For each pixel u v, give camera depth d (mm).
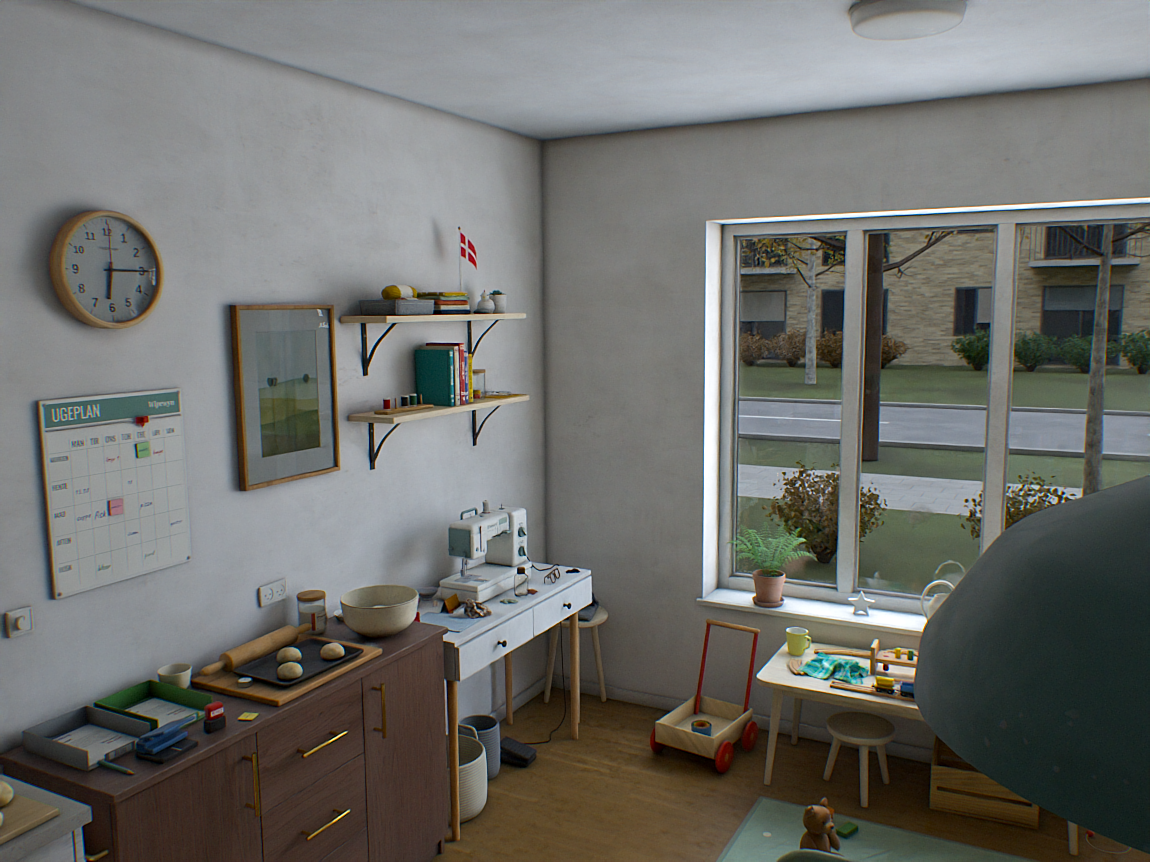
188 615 2798
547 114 3820
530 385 4447
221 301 2842
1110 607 444
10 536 2318
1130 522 485
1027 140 3491
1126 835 405
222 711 2431
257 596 3030
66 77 2381
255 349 2945
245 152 2892
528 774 3849
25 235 2311
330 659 2834
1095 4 2472
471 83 3280
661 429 4306
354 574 3432
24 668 2367
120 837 2138
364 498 3458
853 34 2726
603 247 4333
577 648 4104
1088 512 518
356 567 3440
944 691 506
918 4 2350
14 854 1730
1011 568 511
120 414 2551
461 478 3993
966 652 503
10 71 2258
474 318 3656
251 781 2475
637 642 4492
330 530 3310
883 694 3484
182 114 2687
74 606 2477
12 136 2271
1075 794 423
